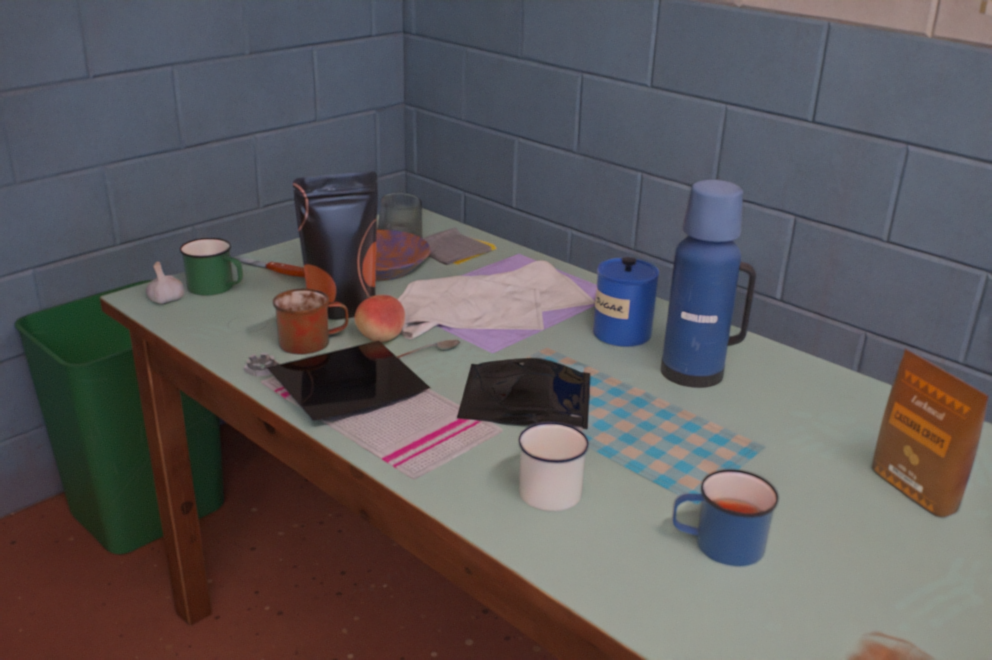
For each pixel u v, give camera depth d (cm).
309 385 142.8
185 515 192.9
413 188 290.2
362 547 228.1
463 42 256.6
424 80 271.7
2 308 216.5
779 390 149.8
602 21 223.5
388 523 134.6
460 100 264.3
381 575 219.7
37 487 237.9
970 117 174.2
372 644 201.1
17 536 227.9
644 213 232.5
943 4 171.2
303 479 251.4
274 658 196.9
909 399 123.1
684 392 148.4
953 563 114.5
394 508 125.3
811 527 119.9
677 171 222.2
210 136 239.8
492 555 113.5
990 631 104.4
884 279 195.6
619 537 117.1
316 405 138.2
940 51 174.2
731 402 146.1
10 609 206.4
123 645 198.6
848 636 103.5
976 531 120.0
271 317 167.3
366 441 133.4
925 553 116.0
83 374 198.4
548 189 251.8
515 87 248.6
